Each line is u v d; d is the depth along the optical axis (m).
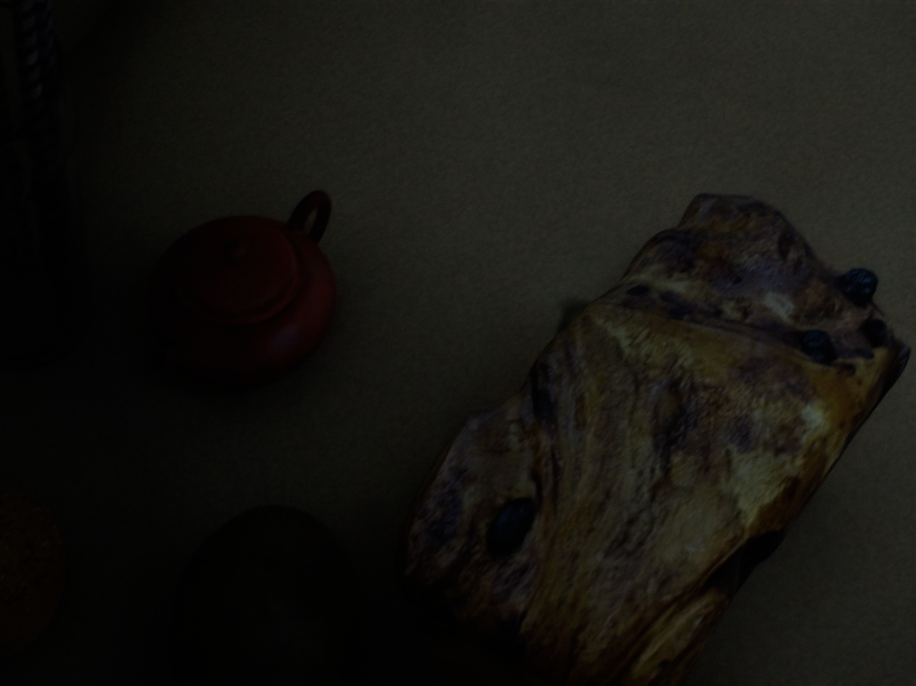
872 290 0.569
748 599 0.614
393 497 0.610
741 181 0.758
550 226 0.716
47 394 0.603
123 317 0.636
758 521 0.489
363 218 0.697
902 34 0.851
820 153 0.780
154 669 0.540
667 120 0.774
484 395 0.650
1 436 0.586
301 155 0.713
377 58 0.763
